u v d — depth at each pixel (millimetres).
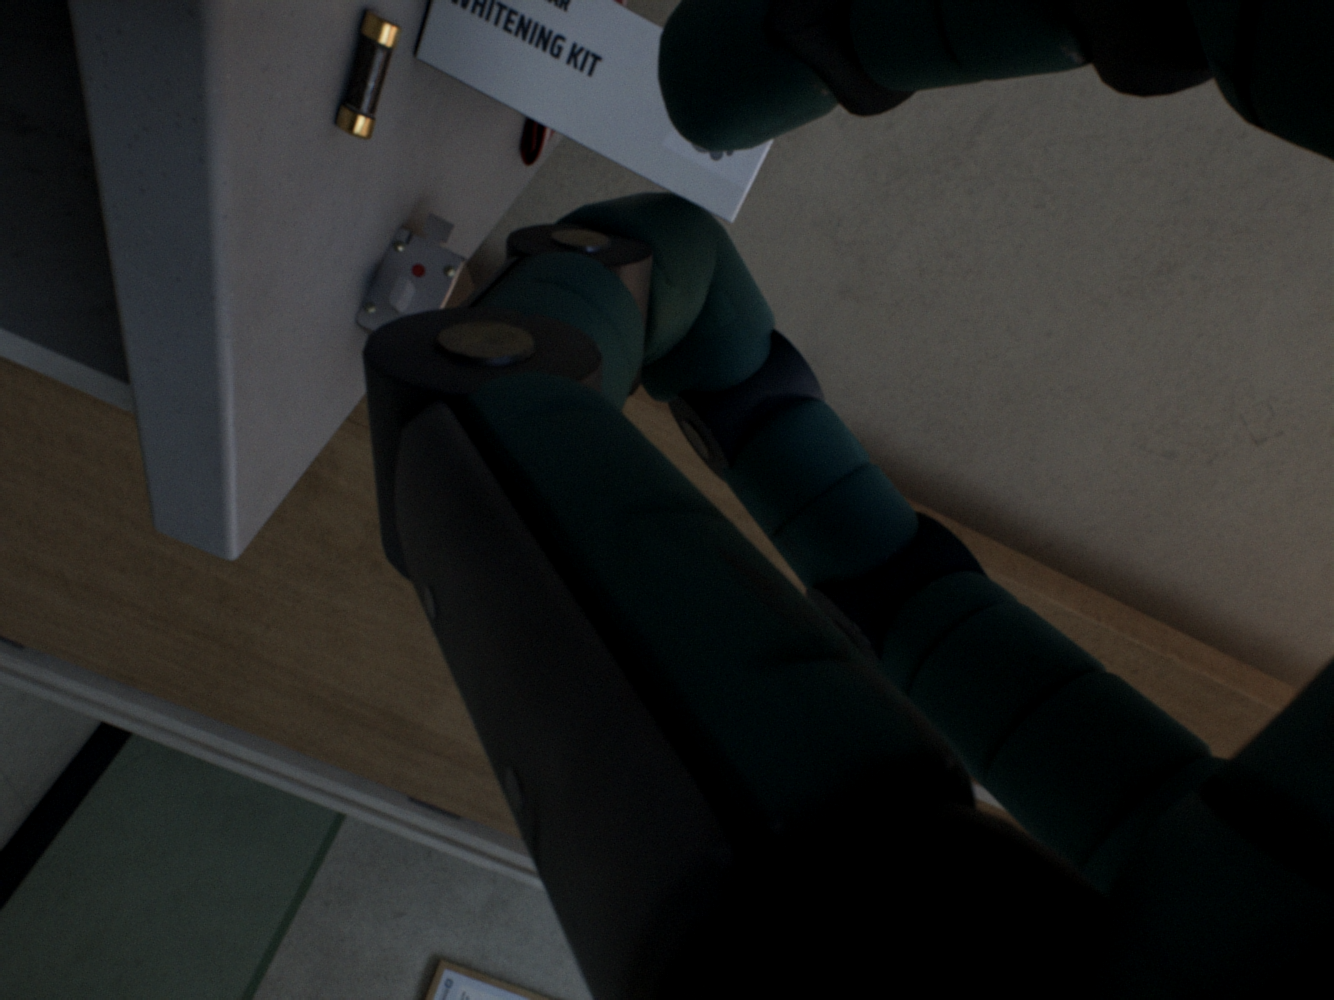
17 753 2206
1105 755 80
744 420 107
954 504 911
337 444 824
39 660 1400
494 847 1518
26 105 400
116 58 181
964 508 911
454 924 2706
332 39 219
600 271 82
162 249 218
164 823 2561
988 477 872
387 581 976
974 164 649
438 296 343
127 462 923
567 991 2719
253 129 202
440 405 54
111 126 194
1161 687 808
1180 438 784
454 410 53
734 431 107
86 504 1002
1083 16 71
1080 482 849
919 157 655
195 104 185
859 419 857
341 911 2606
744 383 107
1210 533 857
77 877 2405
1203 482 814
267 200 224
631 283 87
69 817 2474
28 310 337
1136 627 784
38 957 2274
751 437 106
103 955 2328
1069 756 81
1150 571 914
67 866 2410
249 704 1307
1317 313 670
